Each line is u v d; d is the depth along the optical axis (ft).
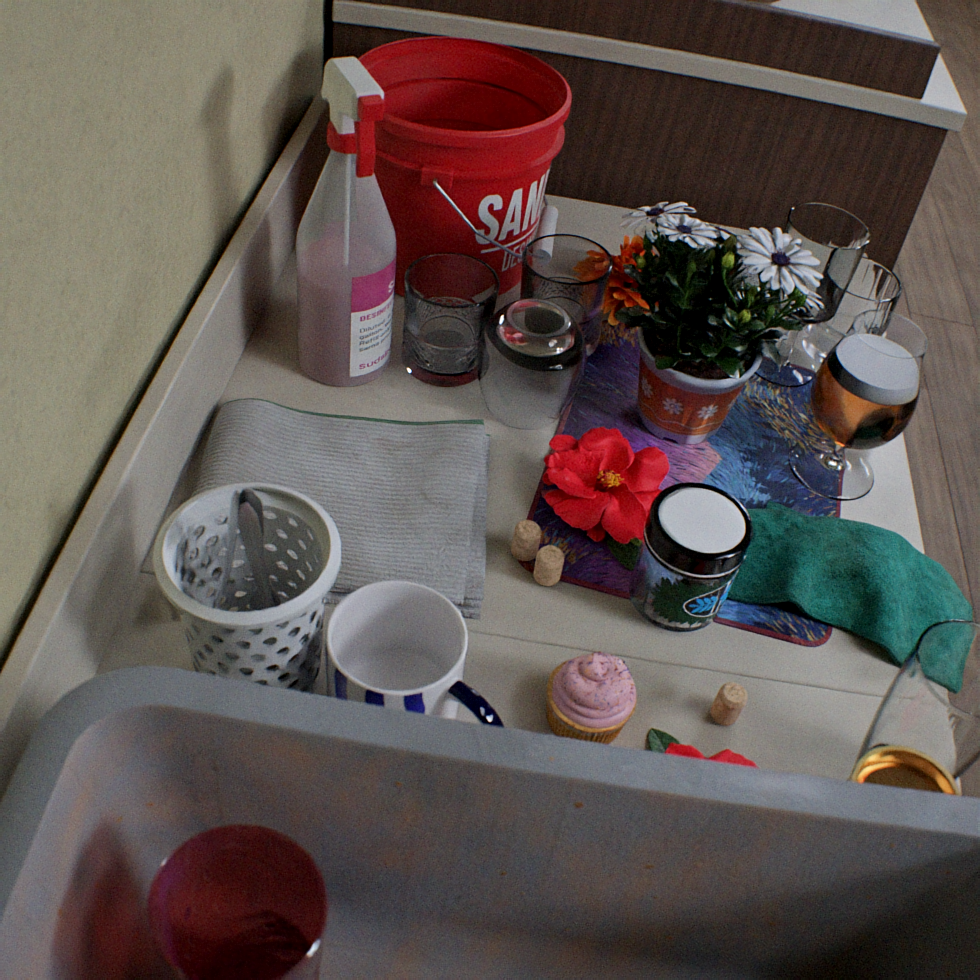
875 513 3.129
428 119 3.676
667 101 3.898
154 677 1.822
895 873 1.862
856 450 3.308
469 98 3.637
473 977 2.093
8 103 1.778
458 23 3.758
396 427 3.099
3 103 1.760
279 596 2.554
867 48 3.640
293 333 3.386
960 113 3.738
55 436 2.267
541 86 3.468
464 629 2.333
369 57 3.386
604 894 1.989
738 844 1.848
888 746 2.114
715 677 2.673
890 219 4.115
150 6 2.288
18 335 2.008
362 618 2.443
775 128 3.915
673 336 2.992
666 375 3.013
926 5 14.756
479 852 1.943
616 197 4.216
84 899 1.764
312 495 2.880
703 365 3.021
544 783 1.794
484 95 3.619
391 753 1.789
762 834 1.823
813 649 2.765
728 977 2.112
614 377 3.395
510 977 2.100
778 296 3.000
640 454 2.999
